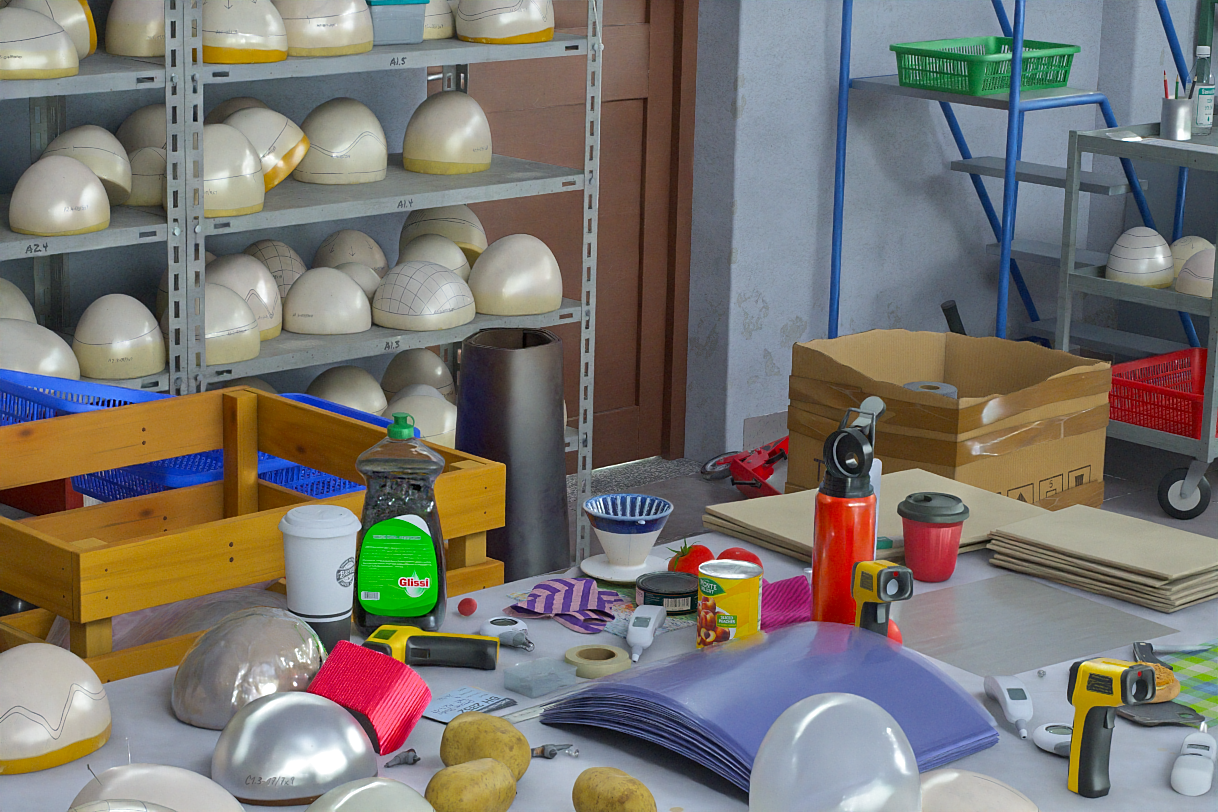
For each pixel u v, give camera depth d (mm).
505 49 5313
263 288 5175
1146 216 6811
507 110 6320
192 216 4872
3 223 4800
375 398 5494
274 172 5053
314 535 3124
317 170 5299
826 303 6957
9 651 2876
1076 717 2814
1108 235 7621
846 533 3198
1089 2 7478
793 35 6683
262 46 4900
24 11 4618
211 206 4902
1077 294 7694
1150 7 7474
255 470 4112
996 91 6517
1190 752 2892
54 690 2837
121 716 2980
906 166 7073
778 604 3355
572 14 6425
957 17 7102
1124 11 7473
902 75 6614
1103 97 6589
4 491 5027
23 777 2799
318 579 3143
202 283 4915
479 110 5517
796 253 6842
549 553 4498
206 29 4873
